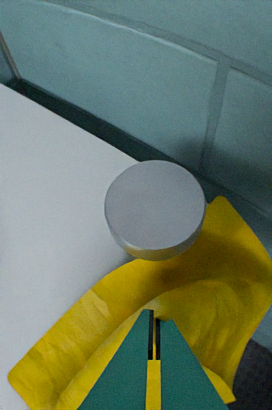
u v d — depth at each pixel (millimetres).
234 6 211
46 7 351
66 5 333
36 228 359
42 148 410
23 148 414
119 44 332
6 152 414
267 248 475
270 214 407
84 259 339
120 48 336
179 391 87
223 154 370
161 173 242
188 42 276
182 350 110
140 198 234
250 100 278
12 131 430
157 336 124
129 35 311
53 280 331
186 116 361
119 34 318
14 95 463
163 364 102
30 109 445
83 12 326
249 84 264
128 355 108
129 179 242
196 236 228
